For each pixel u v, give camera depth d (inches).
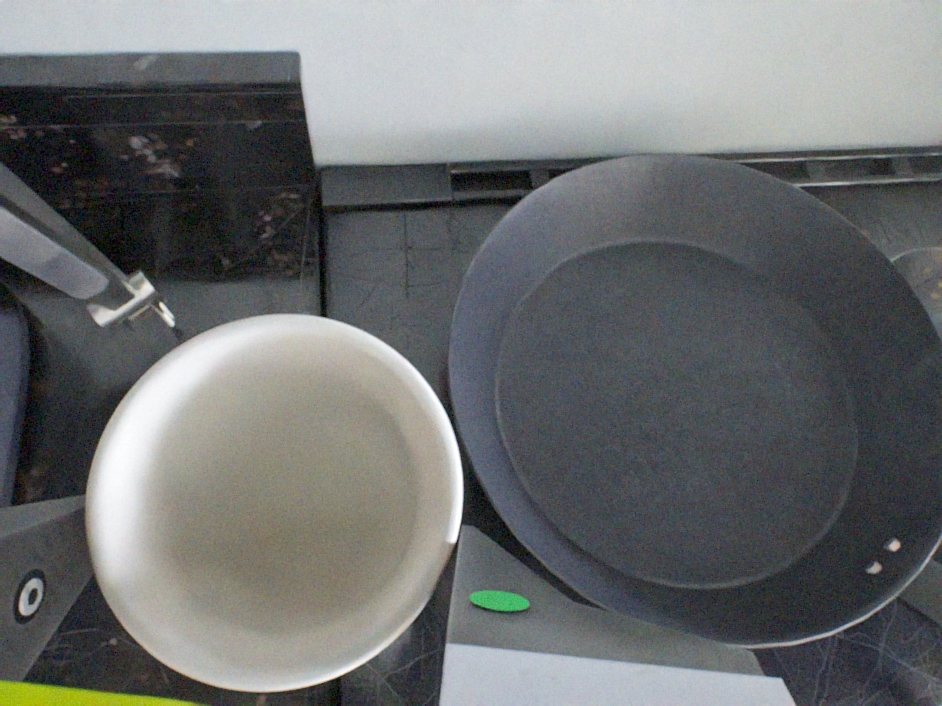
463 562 4.66
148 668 13.47
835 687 14.16
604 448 15.50
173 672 13.48
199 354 5.45
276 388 6.37
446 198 17.68
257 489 7.08
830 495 15.52
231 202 17.63
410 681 13.55
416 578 5.15
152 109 14.57
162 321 16.24
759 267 17.56
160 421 5.51
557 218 16.51
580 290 17.00
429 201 17.65
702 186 16.96
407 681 13.55
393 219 17.56
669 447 15.63
